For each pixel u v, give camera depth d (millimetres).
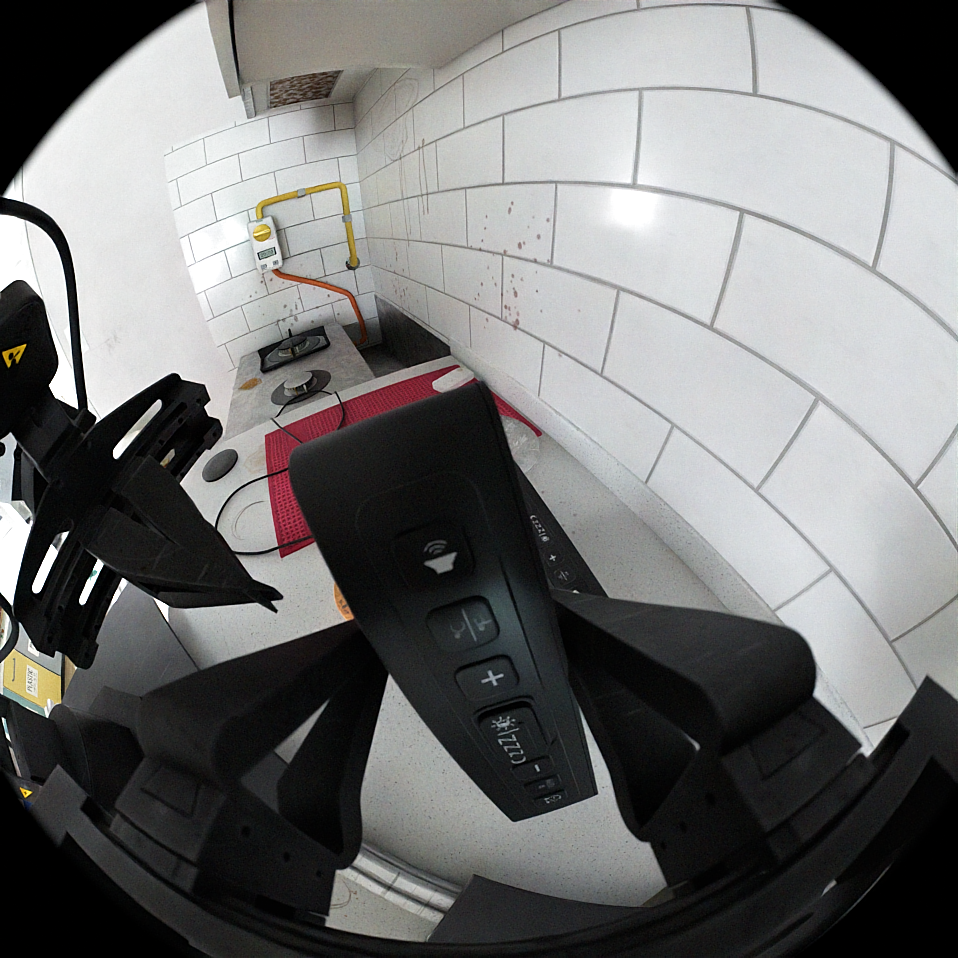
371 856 122
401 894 99
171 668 188
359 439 57
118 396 614
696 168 129
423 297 650
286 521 355
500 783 85
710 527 275
